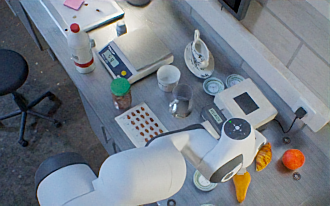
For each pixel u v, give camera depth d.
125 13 1.598
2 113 2.292
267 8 1.179
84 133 2.269
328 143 1.267
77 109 2.356
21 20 2.484
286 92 1.247
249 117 1.201
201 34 1.570
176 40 1.539
